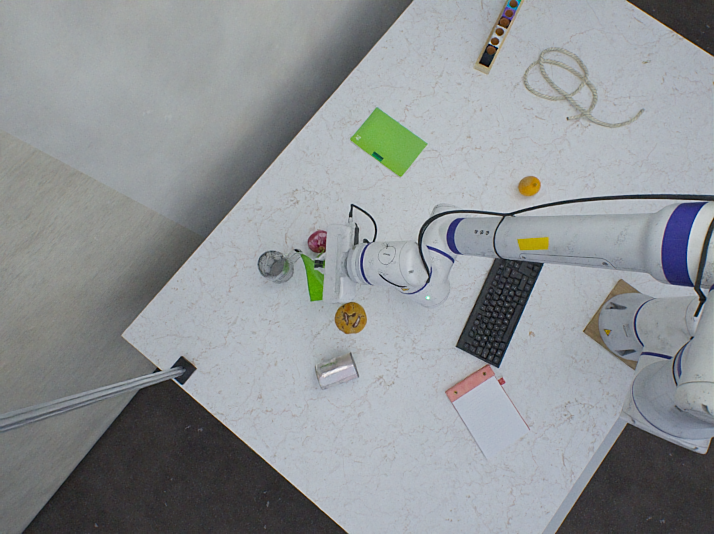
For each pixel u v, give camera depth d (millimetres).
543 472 1042
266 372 1077
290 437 1052
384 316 1101
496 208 1149
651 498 1733
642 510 1726
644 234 493
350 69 1531
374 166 1167
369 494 1032
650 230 483
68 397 652
